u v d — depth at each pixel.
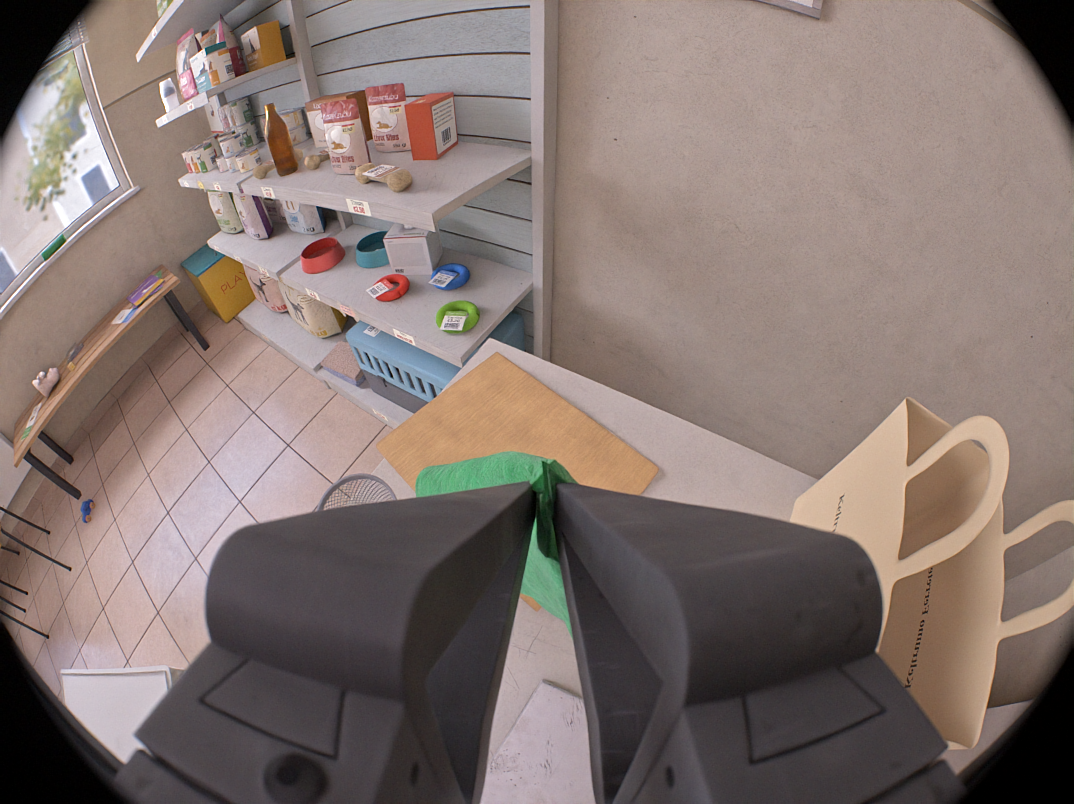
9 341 0.679
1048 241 0.255
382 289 0.944
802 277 0.662
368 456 1.296
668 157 0.646
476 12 0.549
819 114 0.437
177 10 0.406
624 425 0.487
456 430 0.477
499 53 0.612
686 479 0.439
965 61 0.204
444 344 0.855
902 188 0.426
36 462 0.763
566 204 0.841
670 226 0.752
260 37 0.626
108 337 1.101
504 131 0.747
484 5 0.532
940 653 0.159
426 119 0.658
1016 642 0.477
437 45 0.637
